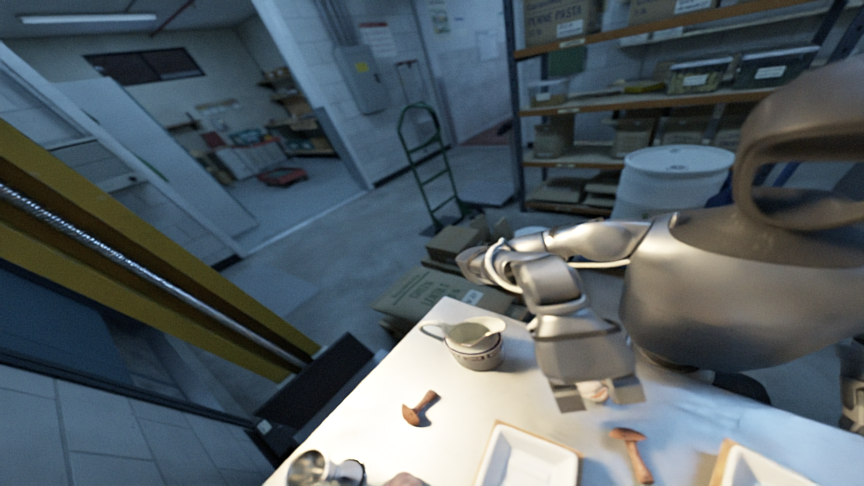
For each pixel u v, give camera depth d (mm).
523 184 2158
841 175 2002
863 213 211
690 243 309
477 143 4484
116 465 580
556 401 282
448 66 3929
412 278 1377
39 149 484
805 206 247
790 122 187
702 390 358
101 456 578
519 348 454
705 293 309
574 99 1758
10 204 486
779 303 277
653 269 334
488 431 363
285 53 2472
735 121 1376
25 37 3464
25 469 460
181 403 986
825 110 176
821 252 258
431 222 2513
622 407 358
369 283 1928
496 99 5130
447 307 558
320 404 1096
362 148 3220
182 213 2144
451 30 3786
